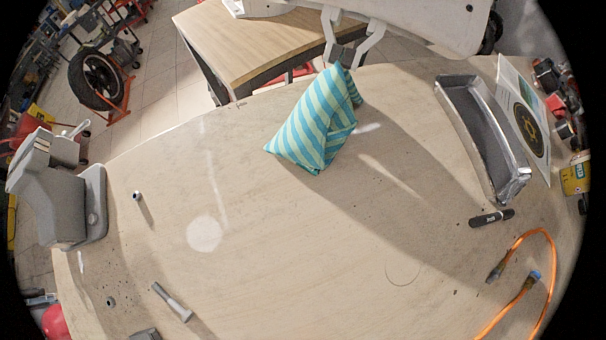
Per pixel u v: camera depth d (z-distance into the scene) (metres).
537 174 0.210
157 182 0.211
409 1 0.080
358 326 0.161
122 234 0.189
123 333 0.144
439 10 0.075
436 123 0.237
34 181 0.105
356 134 0.229
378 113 0.240
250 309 0.169
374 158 0.220
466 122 0.238
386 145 0.225
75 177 0.177
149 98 1.346
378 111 0.241
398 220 0.196
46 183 0.122
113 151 1.194
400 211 0.200
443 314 0.156
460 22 0.073
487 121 0.241
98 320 0.144
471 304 0.155
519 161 0.203
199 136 0.230
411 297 0.168
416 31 0.092
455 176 0.212
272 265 0.184
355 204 0.203
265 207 0.203
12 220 0.882
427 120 0.238
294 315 0.167
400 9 0.086
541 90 0.311
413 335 0.152
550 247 0.159
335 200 0.205
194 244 0.189
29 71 1.426
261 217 0.199
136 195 0.197
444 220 0.194
